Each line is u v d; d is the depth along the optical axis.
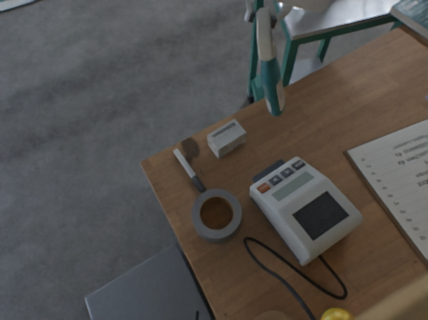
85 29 2.268
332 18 1.064
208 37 2.195
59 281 1.577
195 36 2.204
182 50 2.158
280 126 0.890
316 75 0.956
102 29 2.263
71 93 2.046
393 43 0.987
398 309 0.142
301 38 1.063
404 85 0.924
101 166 1.822
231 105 1.955
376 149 0.842
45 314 1.524
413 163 0.822
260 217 0.784
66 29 2.272
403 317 0.139
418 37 0.990
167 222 1.666
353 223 0.669
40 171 1.827
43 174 1.818
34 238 1.670
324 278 0.722
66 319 1.509
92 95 2.034
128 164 1.819
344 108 0.903
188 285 1.459
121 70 2.109
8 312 1.538
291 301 0.706
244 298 0.712
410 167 0.818
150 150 1.850
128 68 2.113
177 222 0.789
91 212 1.711
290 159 0.846
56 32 2.263
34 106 2.014
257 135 0.881
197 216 0.743
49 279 1.584
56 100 2.027
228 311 0.703
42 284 1.577
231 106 1.952
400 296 0.164
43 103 2.021
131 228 1.663
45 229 1.686
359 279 0.719
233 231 0.724
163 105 1.979
